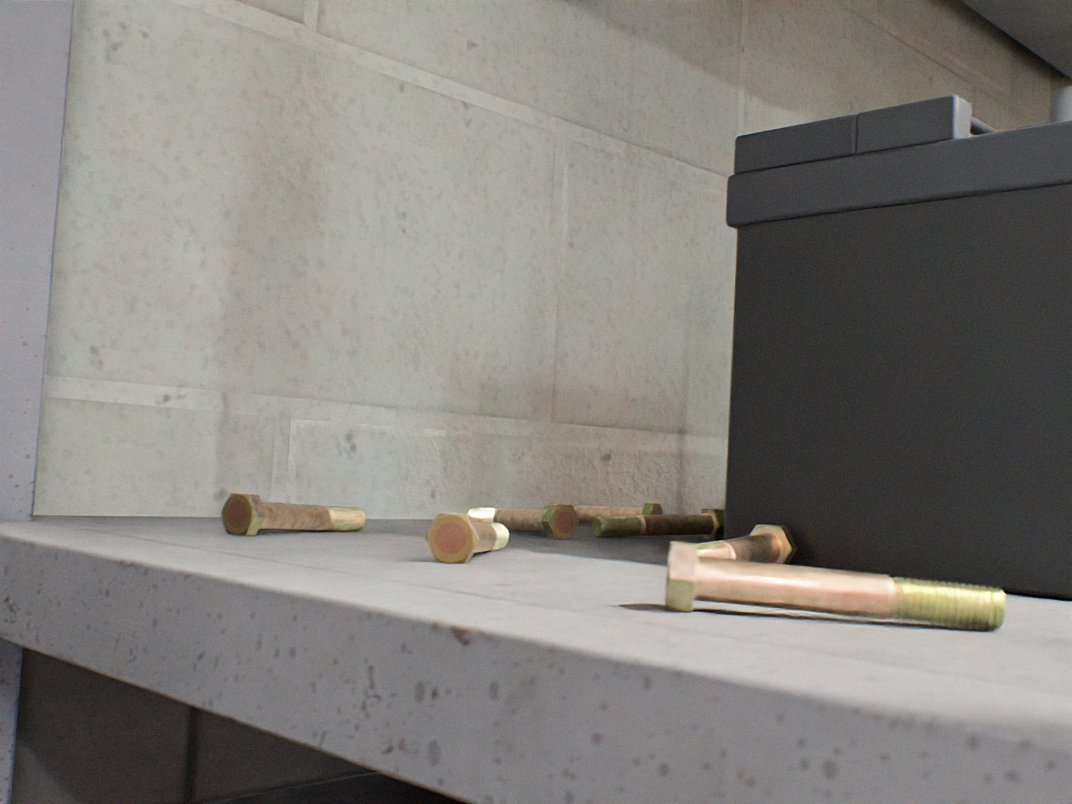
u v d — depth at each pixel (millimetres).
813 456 491
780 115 1090
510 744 258
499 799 259
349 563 411
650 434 956
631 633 270
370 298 755
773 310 511
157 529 530
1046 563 421
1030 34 1346
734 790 217
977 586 313
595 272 907
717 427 1017
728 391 1029
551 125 877
